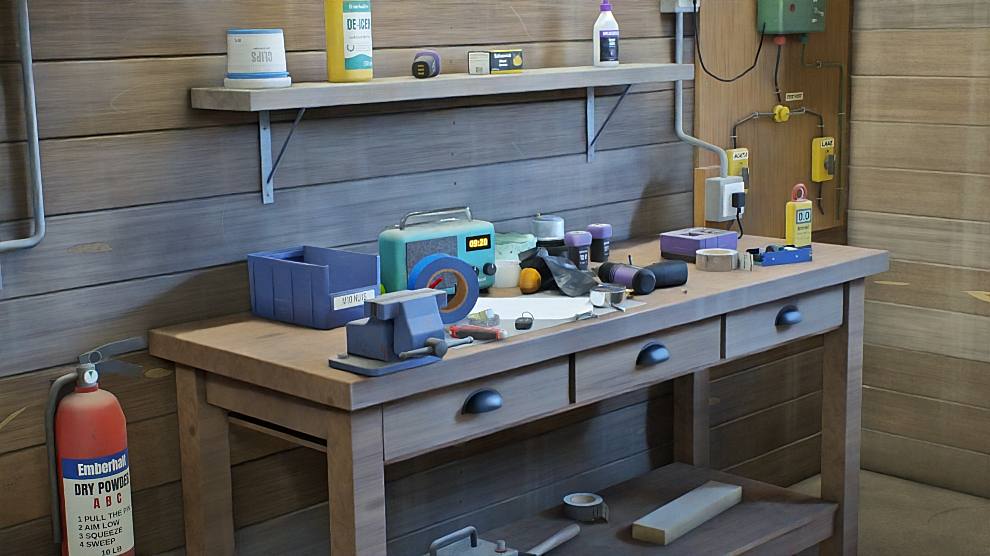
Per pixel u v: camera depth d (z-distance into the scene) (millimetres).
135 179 2725
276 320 2837
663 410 3973
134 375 2656
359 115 3097
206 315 2873
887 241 4444
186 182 2804
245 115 2884
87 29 2619
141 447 2803
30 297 2604
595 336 2764
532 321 2721
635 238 3781
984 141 4175
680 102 3830
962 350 4317
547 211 3545
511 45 3391
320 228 3051
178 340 2699
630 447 3889
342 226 3092
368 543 2472
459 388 2599
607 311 2853
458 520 3451
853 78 4448
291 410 2569
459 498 3445
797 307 3353
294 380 2450
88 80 2633
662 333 3003
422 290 2450
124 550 2629
